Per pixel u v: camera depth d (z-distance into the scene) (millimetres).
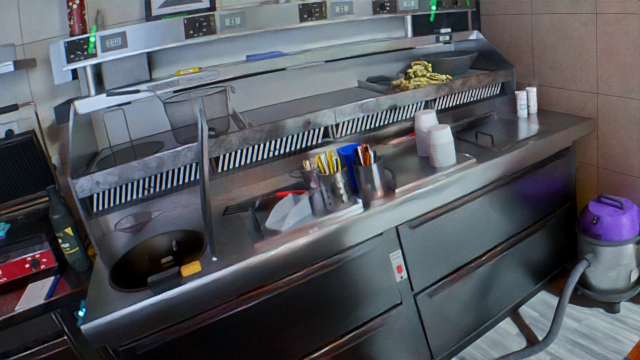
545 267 1935
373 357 1158
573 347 1678
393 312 1225
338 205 1082
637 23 1845
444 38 2090
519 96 2097
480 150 1650
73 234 574
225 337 743
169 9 1077
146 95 951
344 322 1067
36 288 437
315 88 1747
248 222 963
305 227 989
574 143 2016
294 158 1387
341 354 1035
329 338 1021
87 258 612
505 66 2184
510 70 2133
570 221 2061
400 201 1208
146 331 562
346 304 1074
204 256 786
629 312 1902
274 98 1578
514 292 1760
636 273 1902
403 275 1265
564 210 2002
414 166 1439
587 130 2042
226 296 767
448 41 2120
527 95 2194
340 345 1053
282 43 1567
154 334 574
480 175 1486
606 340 1718
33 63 613
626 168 2068
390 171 1302
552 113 2202
